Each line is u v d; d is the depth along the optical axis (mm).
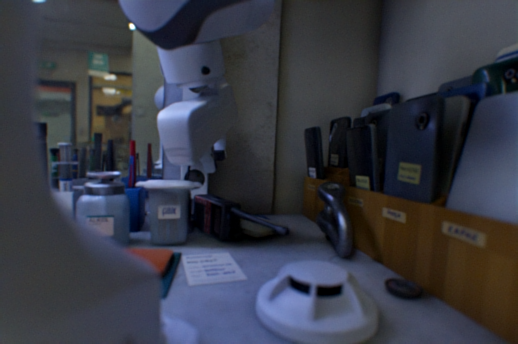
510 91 335
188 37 270
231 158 608
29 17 83
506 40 383
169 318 211
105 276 108
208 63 390
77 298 88
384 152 406
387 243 350
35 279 77
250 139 613
